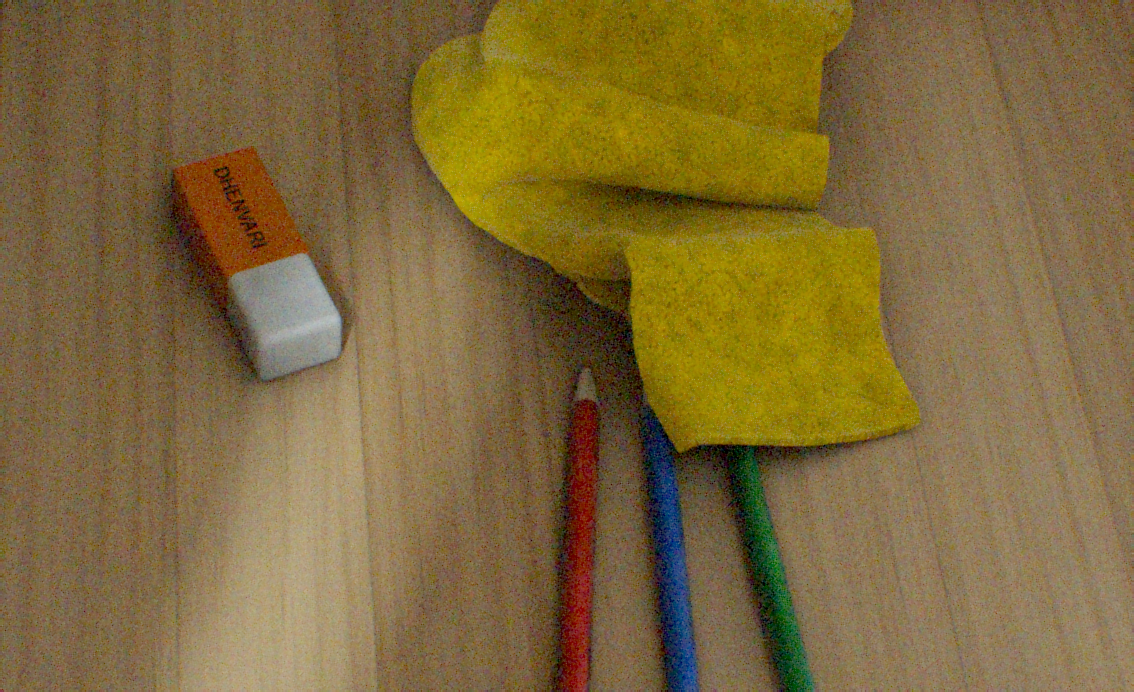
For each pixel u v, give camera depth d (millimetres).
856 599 778
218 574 771
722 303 813
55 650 752
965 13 927
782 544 788
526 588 774
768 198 847
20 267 835
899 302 847
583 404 806
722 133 844
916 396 825
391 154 872
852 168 880
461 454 801
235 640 758
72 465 791
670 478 791
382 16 910
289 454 798
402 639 761
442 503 790
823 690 759
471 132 856
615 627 768
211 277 831
